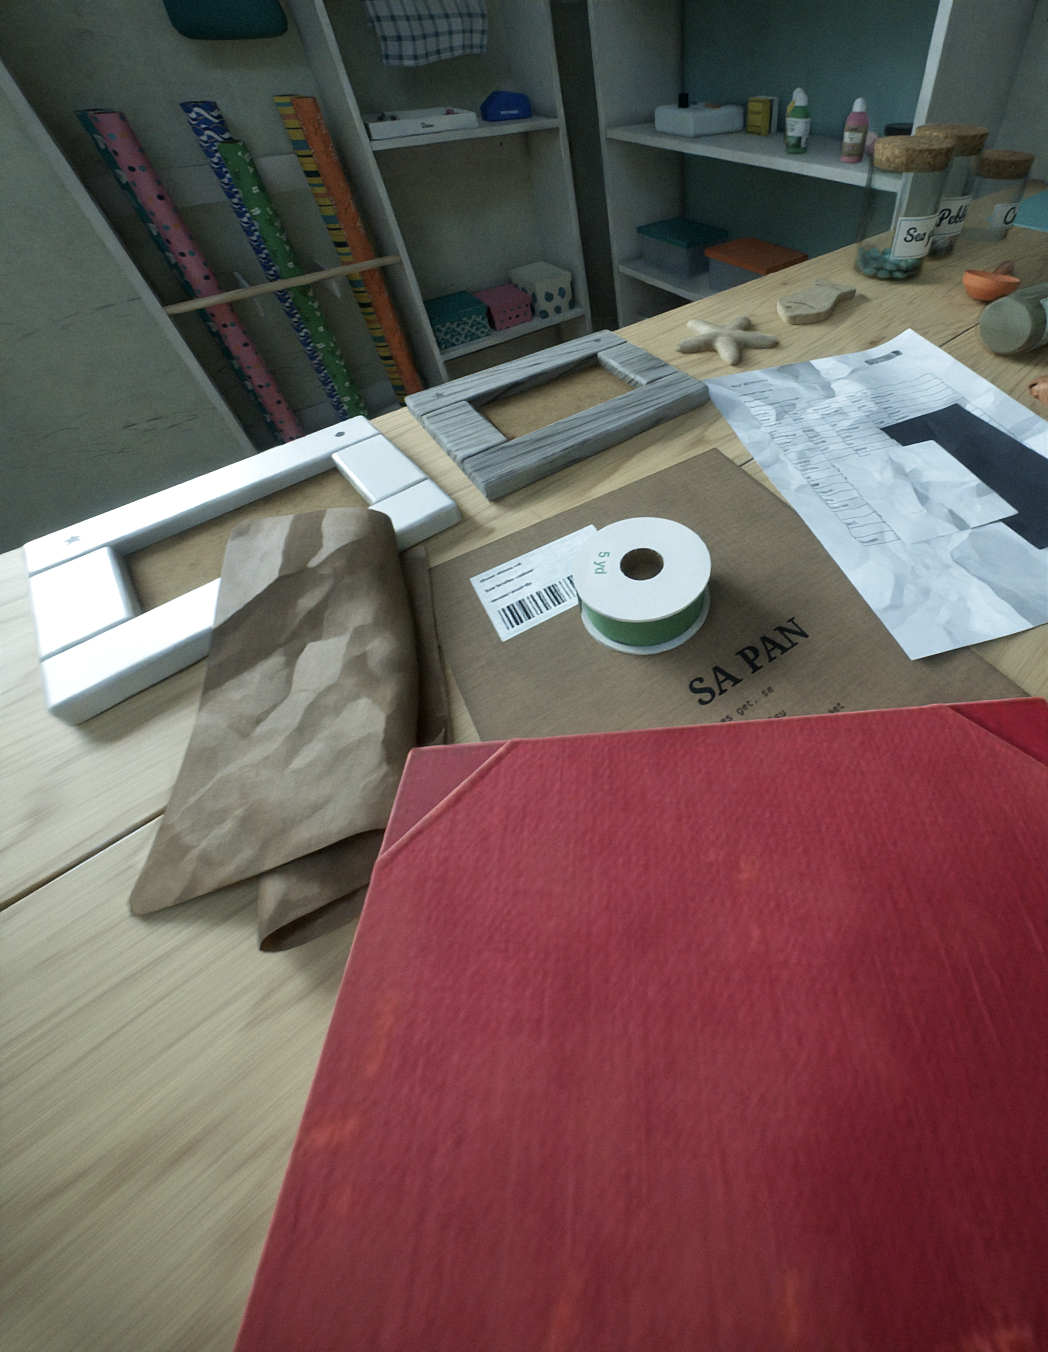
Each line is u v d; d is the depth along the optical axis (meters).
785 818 0.179
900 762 0.192
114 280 1.174
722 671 0.260
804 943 0.155
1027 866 0.168
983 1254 0.116
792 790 0.185
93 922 0.193
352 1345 0.109
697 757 0.194
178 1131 0.156
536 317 1.709
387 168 1.385
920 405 0.440
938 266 0.682
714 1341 0.109
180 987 0.180
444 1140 0.128
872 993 0.147
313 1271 0.115
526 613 0.286
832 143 1.223
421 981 0.150
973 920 0.158
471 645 0.272
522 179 1.630
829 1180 0.123
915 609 0.284
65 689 0.243
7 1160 0.153
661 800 0.184
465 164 1.511
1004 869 0.168
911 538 0.328
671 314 0.581
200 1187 0.149
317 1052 0.168
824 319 0.564
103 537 0.315
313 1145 0.128
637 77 1.420
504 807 0.182
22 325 1.119
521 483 0.364
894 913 0.160
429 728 0.242
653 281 1.568
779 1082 0.135
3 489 1.216
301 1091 0.162
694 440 0.408
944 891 0.164
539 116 1.460
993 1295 0.112
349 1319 0.111
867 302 0.600
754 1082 0.135
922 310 0.582
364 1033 0.142
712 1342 0.108
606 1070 0.137
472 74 1.422
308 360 1.488
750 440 0.406
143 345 1.254
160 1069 0.166
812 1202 0.121
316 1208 0.121
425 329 1.463
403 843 0.174
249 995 0.178
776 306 0.594
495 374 0.454
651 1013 0.144
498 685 0.255
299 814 0.198
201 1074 0.165
